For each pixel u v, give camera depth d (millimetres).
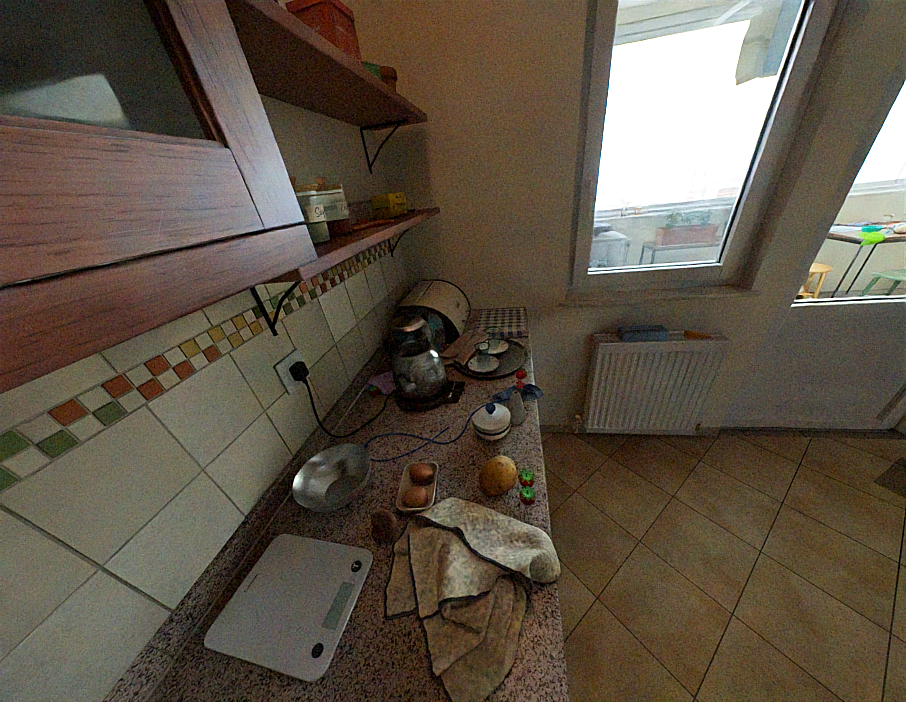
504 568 449
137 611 414
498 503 600
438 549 511
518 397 742
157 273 181
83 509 364
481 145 1159
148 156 178
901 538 1211
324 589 487
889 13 854
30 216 134
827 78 969
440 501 590
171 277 189
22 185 132
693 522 1352
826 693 896
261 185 257
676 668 973
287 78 579
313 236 584
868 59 905
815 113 1010
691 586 1153
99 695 375
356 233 718
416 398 859
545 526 551
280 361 668
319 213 579
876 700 874
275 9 396
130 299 168
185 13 199
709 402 1639
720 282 1380
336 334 889
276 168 274
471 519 538
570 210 1235
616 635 1057
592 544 1321
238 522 566
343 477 695
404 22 1005
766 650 985
